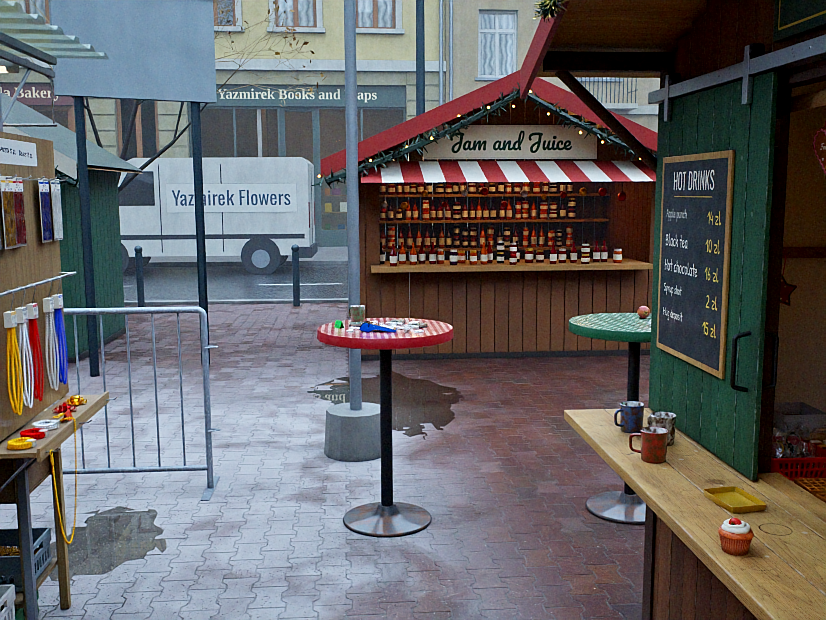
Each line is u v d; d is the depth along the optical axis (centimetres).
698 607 287.6
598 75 322.3
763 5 236.1
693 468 251.0
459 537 442.6
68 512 480.8
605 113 302.2
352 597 377.6
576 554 421.1
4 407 293.2
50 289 319.7
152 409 709.4
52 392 340.9
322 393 762.4
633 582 390.7
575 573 400.0
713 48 268.6
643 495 234.0
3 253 294.5
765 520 211.1
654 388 312.4
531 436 624.4
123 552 426.8
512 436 624.9
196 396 753.7
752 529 205.6
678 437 282.6
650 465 254.0
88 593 382.8
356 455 567.0
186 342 1027.5
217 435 631.9
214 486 519.9
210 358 927.1
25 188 315.8
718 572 186.9
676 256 286.4
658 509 222.8
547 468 552.6
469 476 537.4
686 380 282.5
